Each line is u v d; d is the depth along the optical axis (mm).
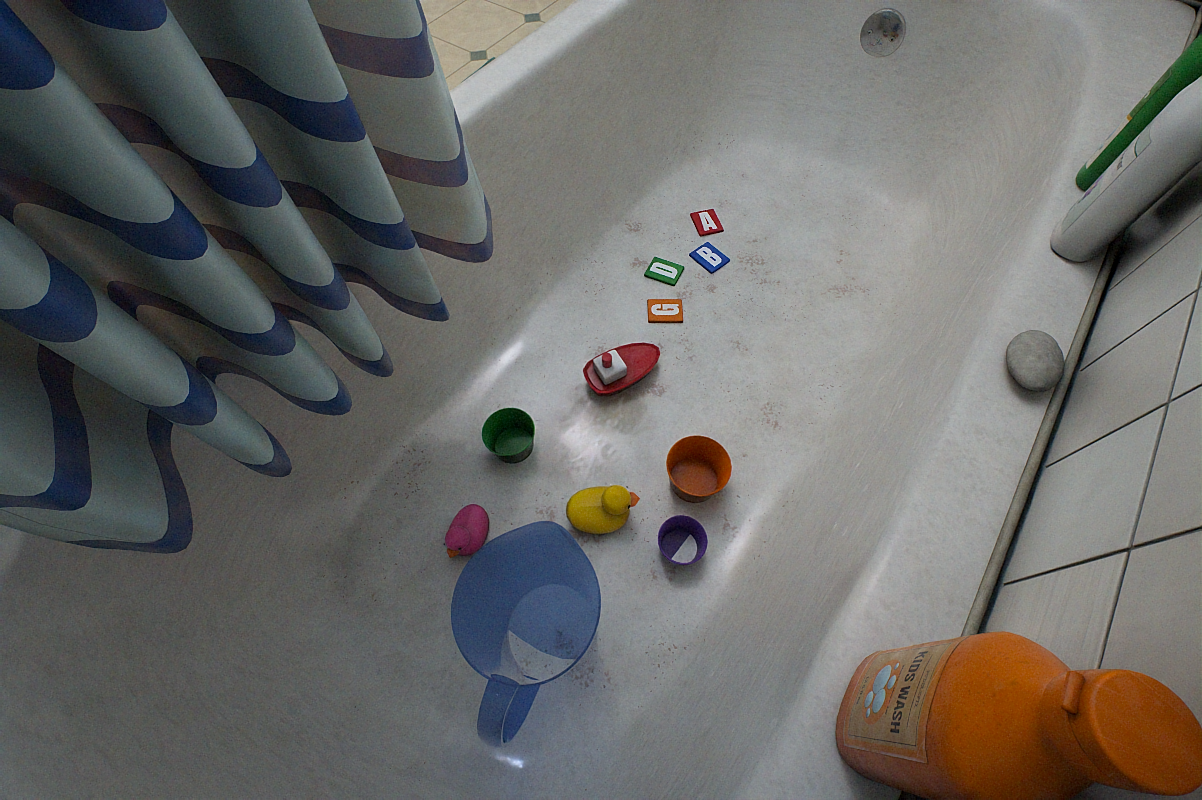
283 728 534
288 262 408
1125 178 462
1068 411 440
